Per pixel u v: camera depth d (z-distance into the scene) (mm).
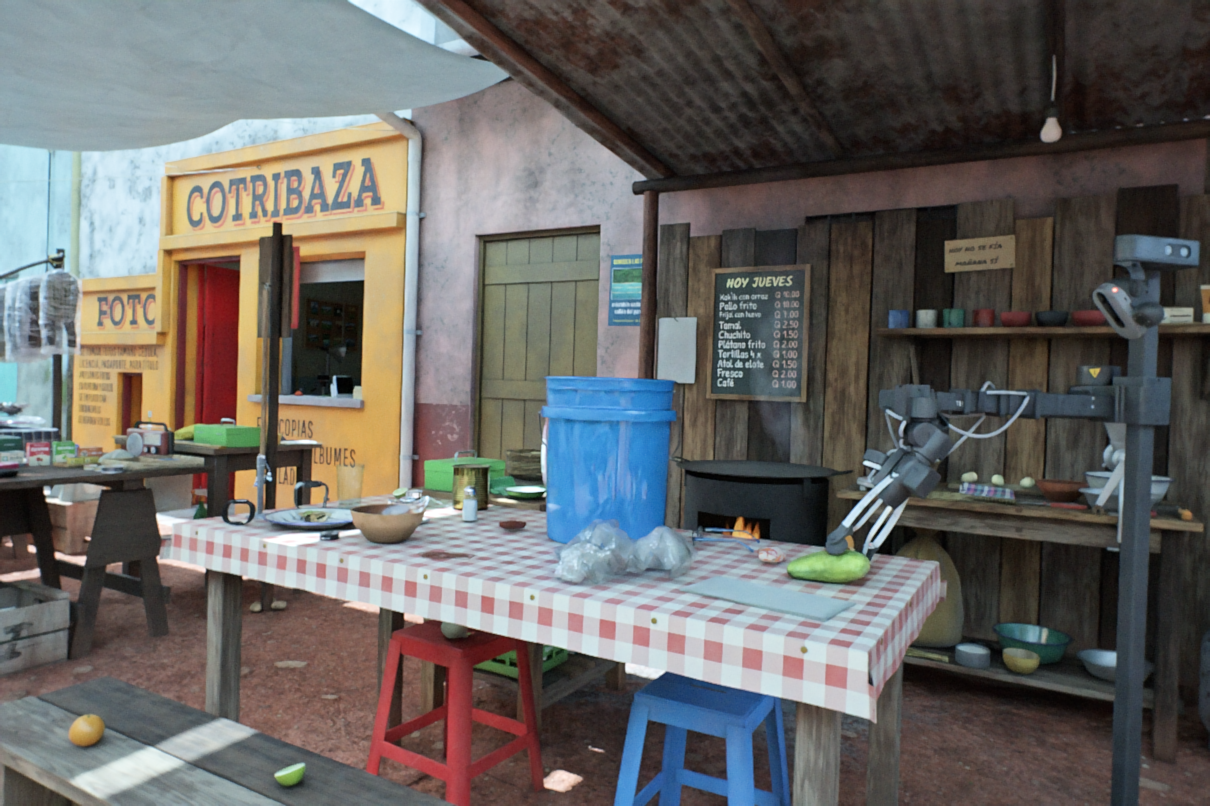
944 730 2615
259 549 1699
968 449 3300
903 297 3426
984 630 3268
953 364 3329
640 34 2787
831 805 1161
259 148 5792
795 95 3016
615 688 2865
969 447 3298
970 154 3295
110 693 1607
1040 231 3170
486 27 2724
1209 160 2918
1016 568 3209
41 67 2829
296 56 2841
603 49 2941
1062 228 3133
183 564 4568
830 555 1452
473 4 2691
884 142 3539
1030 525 2624
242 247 5982
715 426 3868
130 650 3129
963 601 3307
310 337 9307
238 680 1892
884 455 1490
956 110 3180
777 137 3586
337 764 1341
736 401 3803
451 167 5011
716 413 3854
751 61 2921
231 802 1211
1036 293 3176
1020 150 3205
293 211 5692
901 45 2760
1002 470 3237
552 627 1327
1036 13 2480
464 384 4954
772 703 1758
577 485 1708
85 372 7050
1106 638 3057
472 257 4921
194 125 4240
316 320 9373
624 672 2894
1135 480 1639
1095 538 2534
